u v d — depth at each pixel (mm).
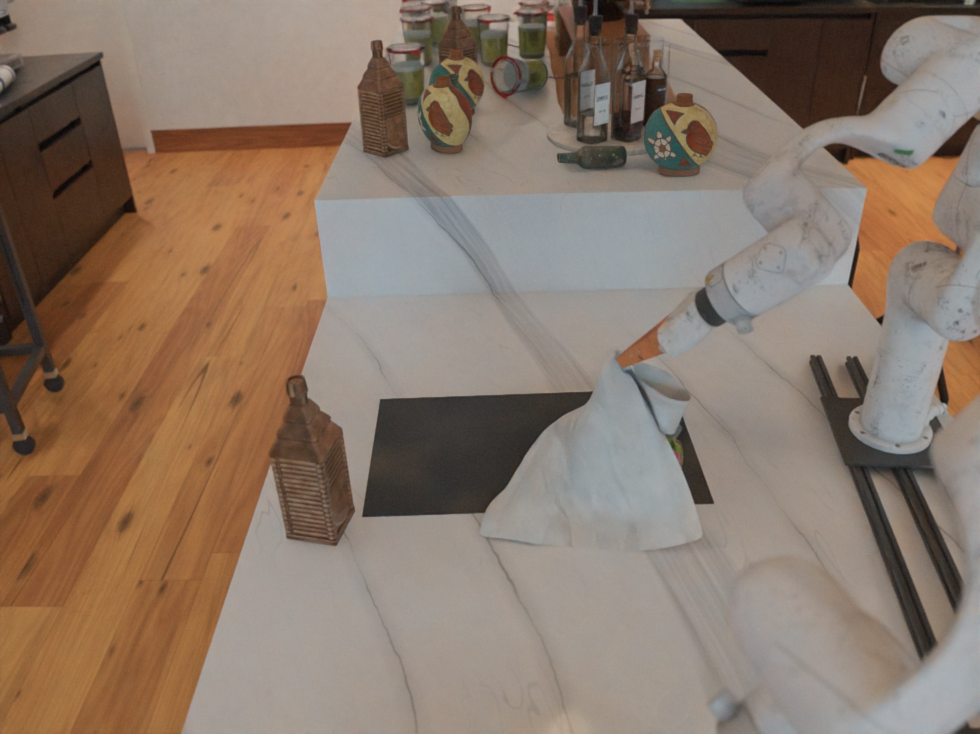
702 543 1162
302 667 1001
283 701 960
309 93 5393
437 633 1041
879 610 1049
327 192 1744
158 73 5309
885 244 4048
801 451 1328
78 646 2097
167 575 2305
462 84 2115
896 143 936
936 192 4630
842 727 446
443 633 1041
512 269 1792
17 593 2253
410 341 1651
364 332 1686
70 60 4046
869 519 1183
